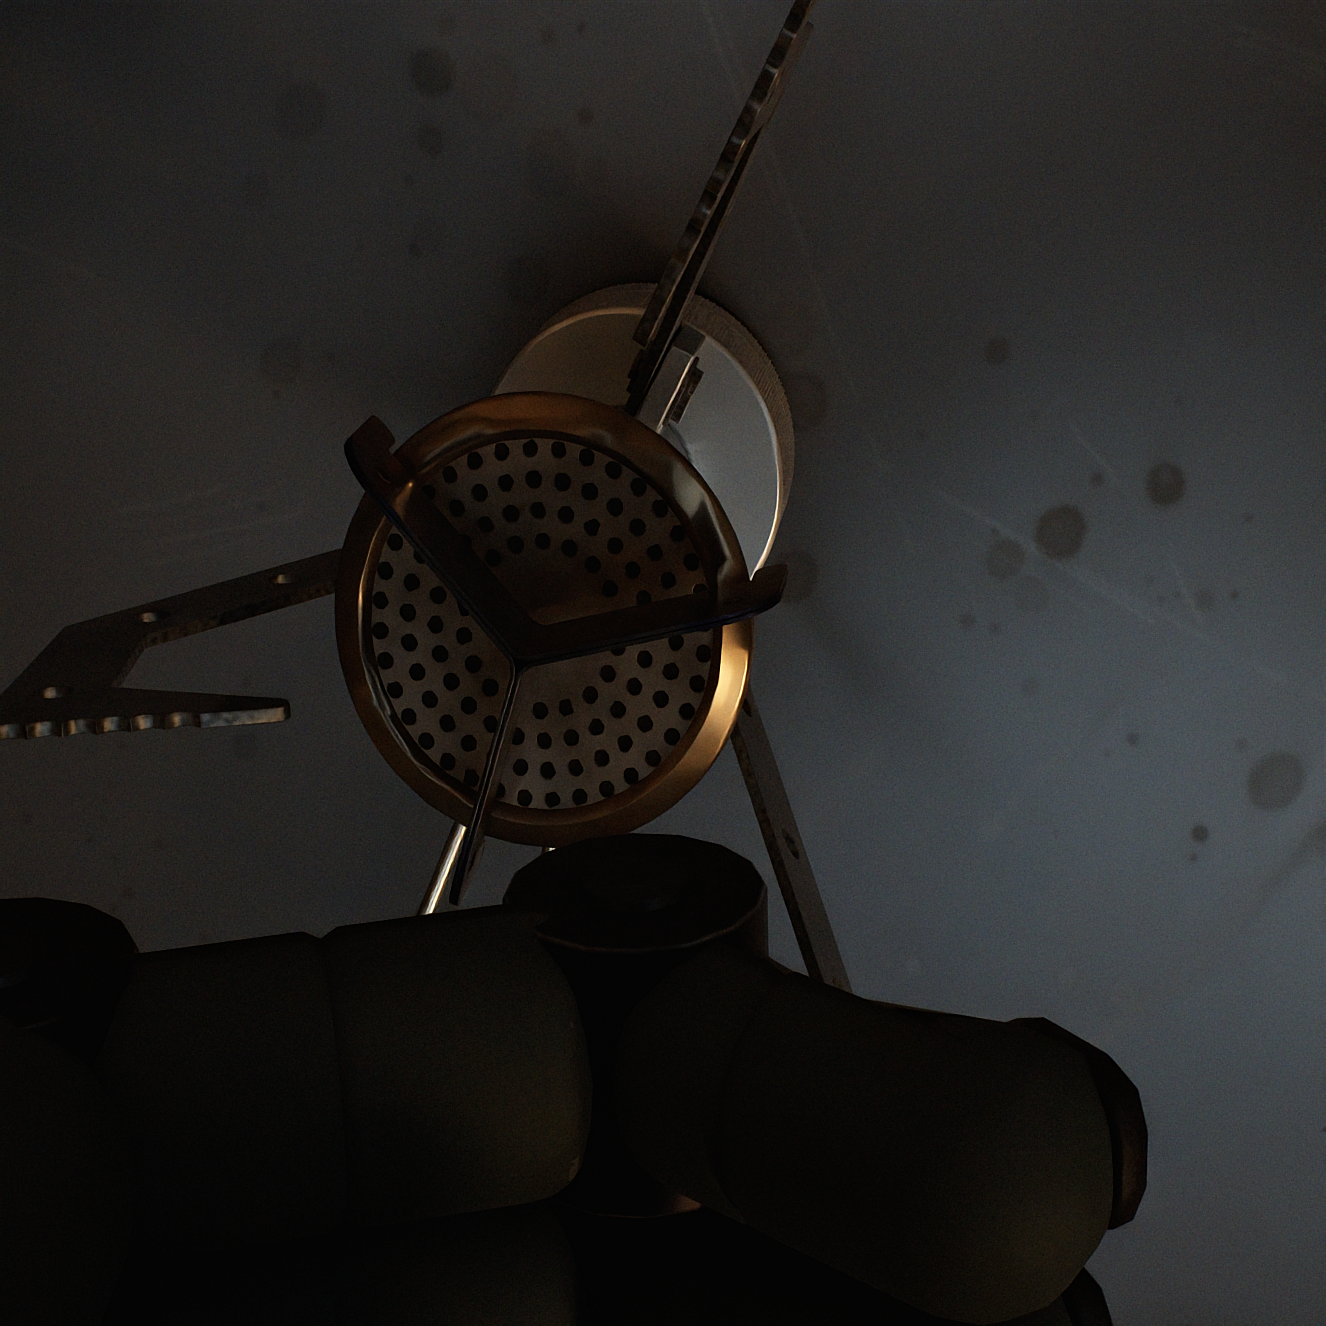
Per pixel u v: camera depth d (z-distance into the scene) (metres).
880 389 0.331
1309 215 0.320
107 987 0.137
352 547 0.264
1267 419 0.326
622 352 0.314
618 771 0.266
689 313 0.317
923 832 0.344
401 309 0.337
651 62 0.325
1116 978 0.346
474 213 0.333
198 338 0.341
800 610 0.340
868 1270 0.133
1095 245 0.324
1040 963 0.347
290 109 0.333
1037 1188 0.128
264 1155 0.138
